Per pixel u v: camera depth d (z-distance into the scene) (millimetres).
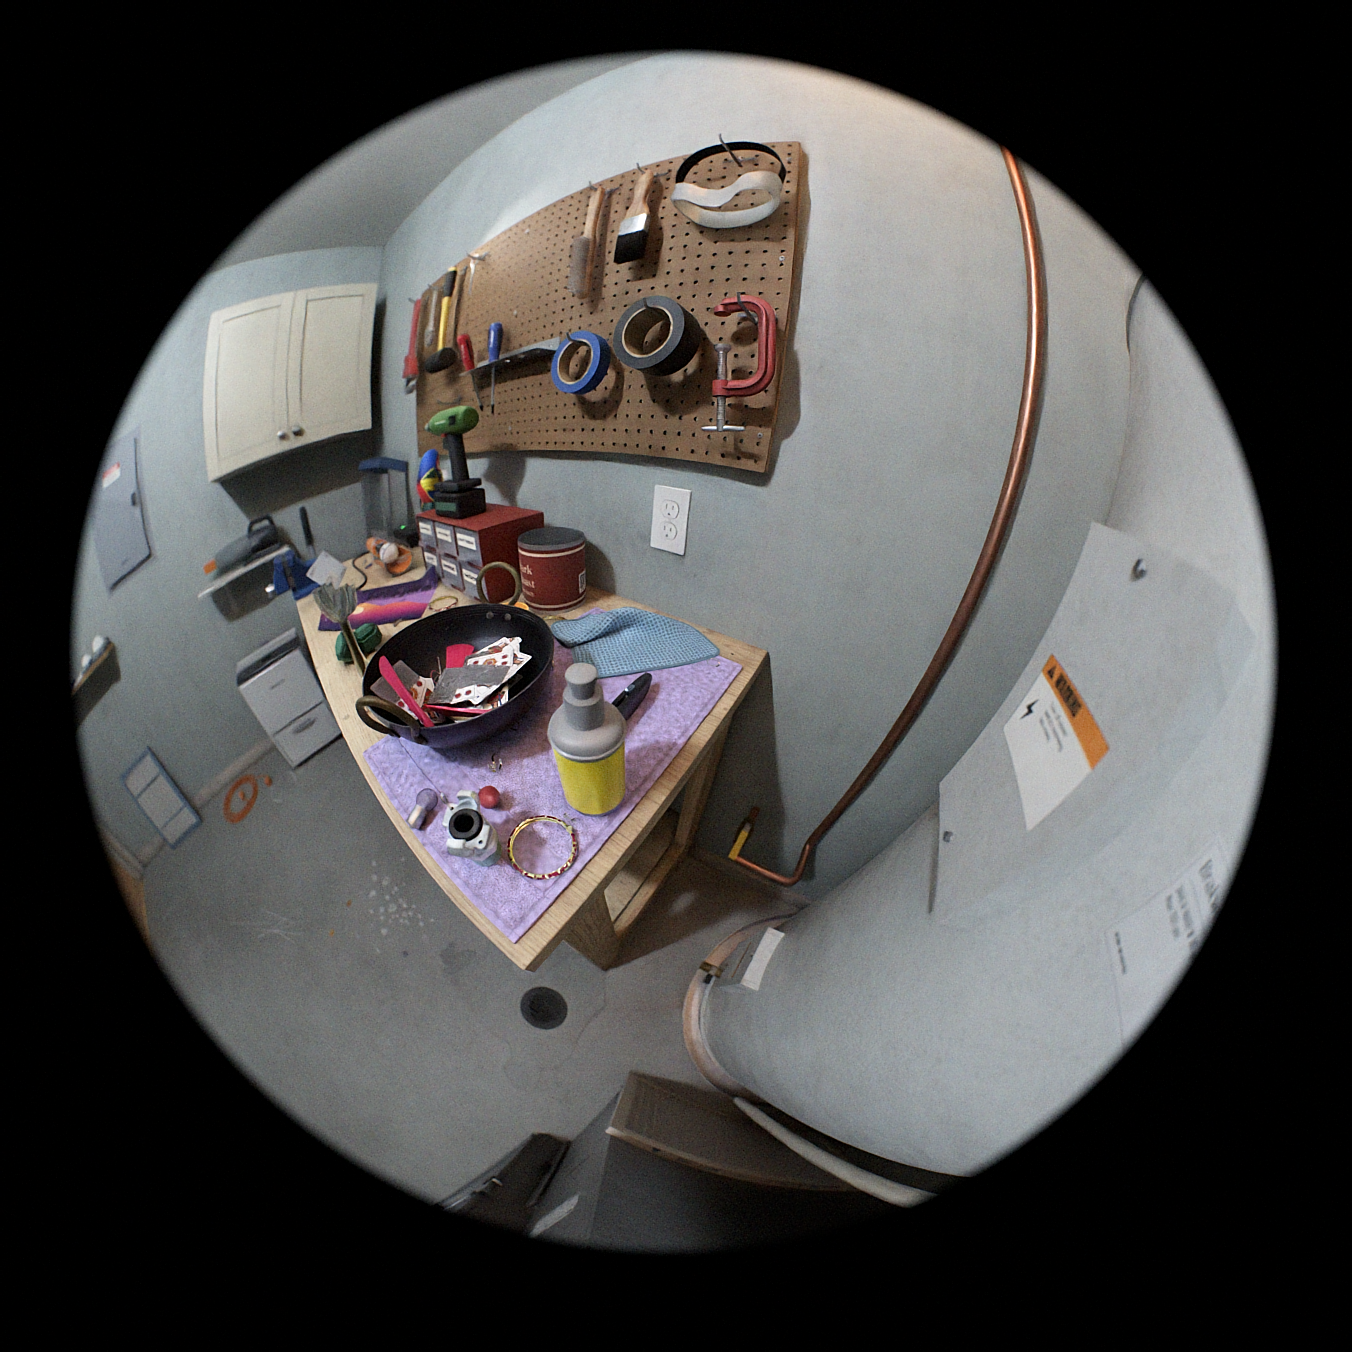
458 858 247
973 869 123
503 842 272
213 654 644
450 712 357
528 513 639
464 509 595
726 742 754
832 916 336
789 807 749
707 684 495
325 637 486
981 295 158
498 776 331
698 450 463
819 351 324
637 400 464
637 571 661
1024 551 299
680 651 551
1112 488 171
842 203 159
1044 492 248
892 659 478
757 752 719
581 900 244
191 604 488
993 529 293
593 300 394
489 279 427
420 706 355
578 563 604
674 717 435
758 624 580
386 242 431
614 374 456
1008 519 274
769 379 328
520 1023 553
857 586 461
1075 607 106
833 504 426
